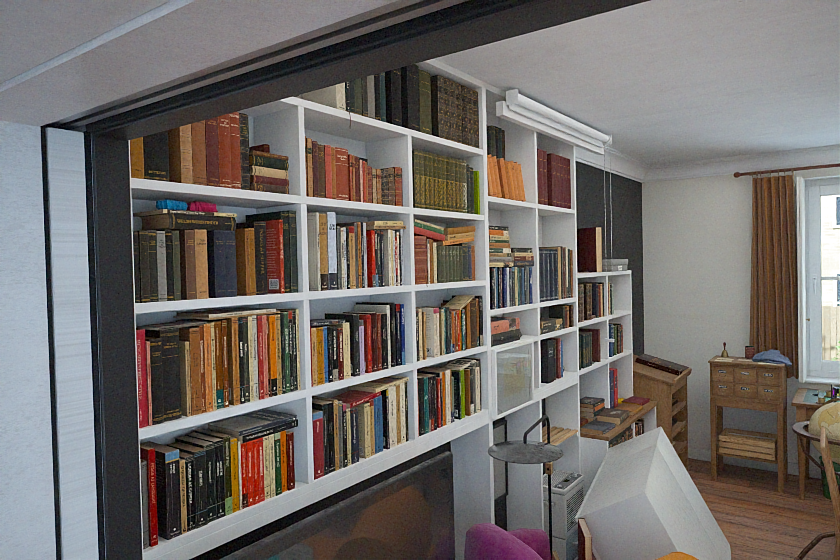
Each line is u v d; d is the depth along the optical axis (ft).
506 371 10.028
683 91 10.401
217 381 5.641
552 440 12.022
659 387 15.501
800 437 12.143
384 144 8.190
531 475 11.318
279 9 1.478
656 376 15.634
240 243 5.952
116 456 2.857
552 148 12.848
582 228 14.296
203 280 5.505
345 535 5.504
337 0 1.436
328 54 1.857
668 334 18.750
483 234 9.584
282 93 2.188
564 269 12.303
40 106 2.284
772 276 16.873
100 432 2.817
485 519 9.725
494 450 9.087
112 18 1.555
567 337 12.781
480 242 9.621
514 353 10.263
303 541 5.089
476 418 9.326
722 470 17.234
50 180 2.647
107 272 2.829
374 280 7.445
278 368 6.213
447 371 8.752
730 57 8.696
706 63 8.938
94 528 2.788
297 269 6.442
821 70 9.405
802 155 16.380
